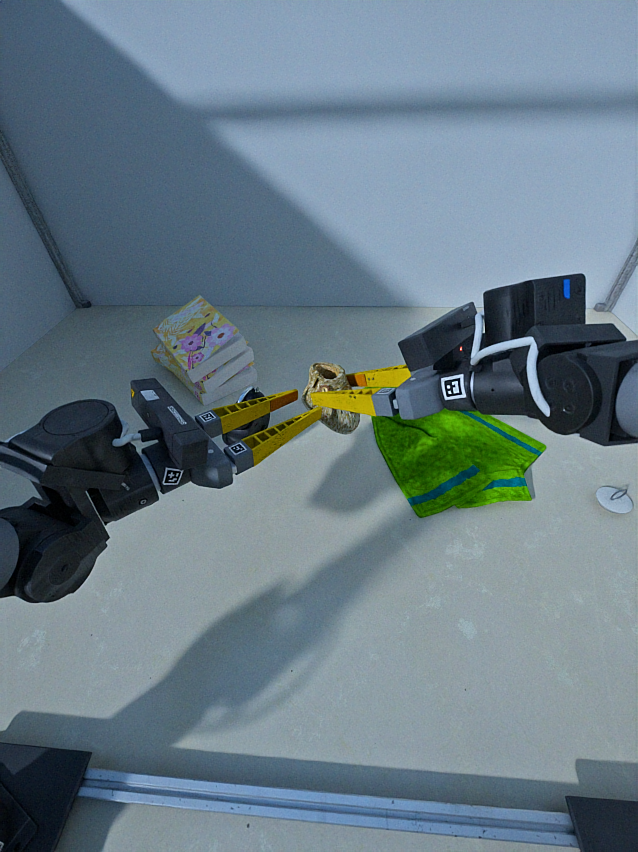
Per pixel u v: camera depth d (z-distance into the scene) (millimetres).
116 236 967
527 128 759
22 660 424
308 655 421
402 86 728
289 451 653
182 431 320
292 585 480
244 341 730
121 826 326
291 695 394
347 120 771
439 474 575
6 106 792
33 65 743
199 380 717
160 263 1009
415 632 436
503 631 434
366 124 773
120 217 934
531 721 372
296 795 324
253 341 931
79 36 709
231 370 750
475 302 1024
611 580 473
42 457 269
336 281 1010
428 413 375
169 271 1023
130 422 720
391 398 382
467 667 408
